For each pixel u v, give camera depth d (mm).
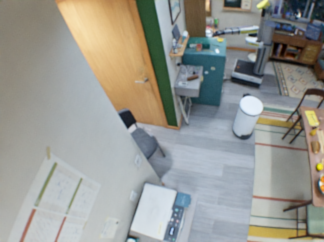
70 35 532
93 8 1317
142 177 1443
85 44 1718
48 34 443
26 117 424
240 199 1921
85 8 1328
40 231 467
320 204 1070
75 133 644
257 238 1590
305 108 1669
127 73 1957
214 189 2067
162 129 2751
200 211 1935
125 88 2207
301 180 1847
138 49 1620
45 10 405
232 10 2972
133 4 1207
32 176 454
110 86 2258
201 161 2328
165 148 2544
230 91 2981
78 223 679
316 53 2598
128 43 1585
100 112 790
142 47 1567
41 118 479
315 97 2556
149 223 1124
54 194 546
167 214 1146
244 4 2773
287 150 2142
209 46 2109
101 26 1475
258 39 2218
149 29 1396
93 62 1939
